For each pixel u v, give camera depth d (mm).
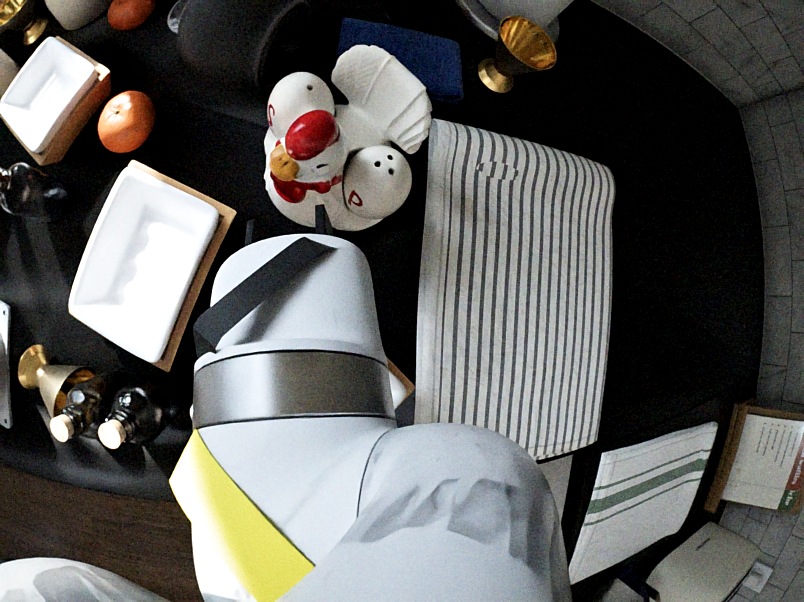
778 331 459
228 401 92
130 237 209
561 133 329
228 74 194
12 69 148
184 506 81
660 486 389
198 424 95
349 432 95
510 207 306
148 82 225
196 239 208
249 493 79
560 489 418
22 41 162
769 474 366
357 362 110
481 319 298
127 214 199
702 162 414
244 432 87
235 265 132
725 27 282
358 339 118
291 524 73
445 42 280
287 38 205
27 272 198
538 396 317
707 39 335
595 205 327
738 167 465
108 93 209
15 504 752
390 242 284
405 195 219
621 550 375
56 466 202
